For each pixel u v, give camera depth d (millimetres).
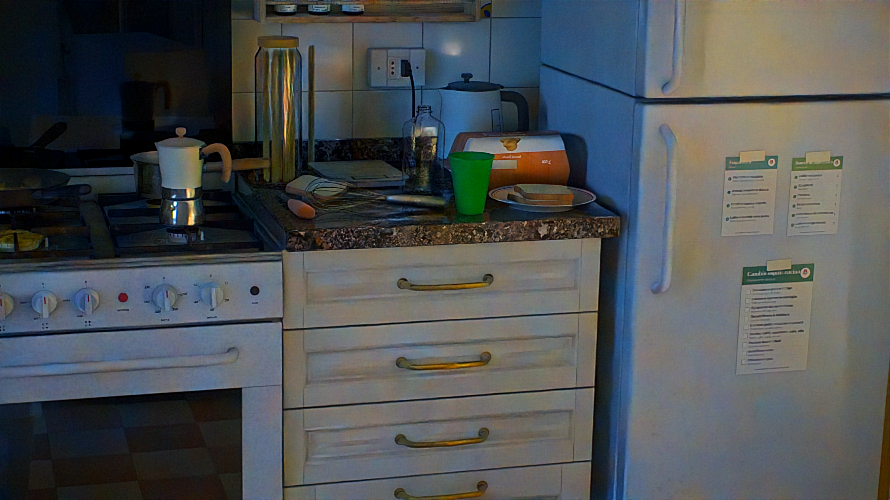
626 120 2989
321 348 2891
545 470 3072
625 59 2981
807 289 3076
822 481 3186
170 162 2834
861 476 3215
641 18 2902
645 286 2990
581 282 3003
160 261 2759
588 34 3154
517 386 3016
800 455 3158
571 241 2979
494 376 2998
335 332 2892
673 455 3081
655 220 2964
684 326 3024
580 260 2994
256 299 2816
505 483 3055
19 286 2703
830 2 2954
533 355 3011
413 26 3403
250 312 2816
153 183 3077
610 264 3097
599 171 3130
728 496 3134
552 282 2993
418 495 3010
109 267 2747
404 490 3000
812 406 3140
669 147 2887
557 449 3069
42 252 2733
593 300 3019
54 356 2736
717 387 3072
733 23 2911
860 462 3207
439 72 3441
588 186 3190
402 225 2840
